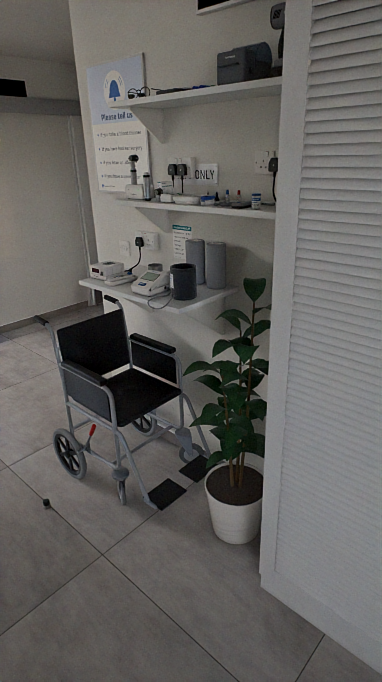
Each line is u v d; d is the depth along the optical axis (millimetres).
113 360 2475
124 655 1590
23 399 3283
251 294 1634
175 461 2580
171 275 1803
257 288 1645
